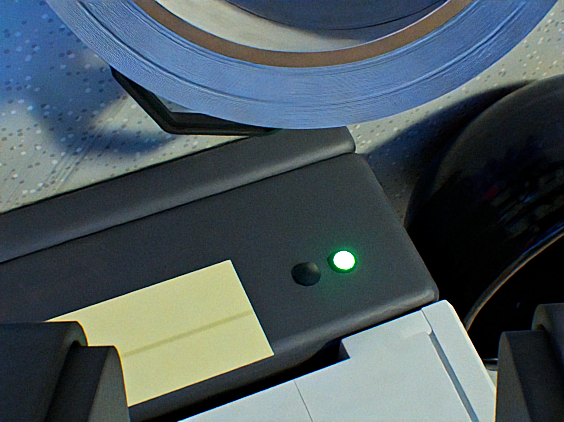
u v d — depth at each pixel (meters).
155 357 0.317
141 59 0.201
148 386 0.312
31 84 0.311
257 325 0.325
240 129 0.331
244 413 0.310
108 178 0.360
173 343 0.320
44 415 0.052
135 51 0.200
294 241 0.343
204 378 0.314
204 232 0.343
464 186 0.385
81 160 0.347
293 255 0.340
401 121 0.406
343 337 0.329
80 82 0.319
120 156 0.354
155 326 0.323
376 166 0.424
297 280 0.335
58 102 0.322
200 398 0.321
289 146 0.363
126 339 0.320
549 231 0.362
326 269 0.338
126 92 0.331
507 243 0.369
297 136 0.366
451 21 0.199
